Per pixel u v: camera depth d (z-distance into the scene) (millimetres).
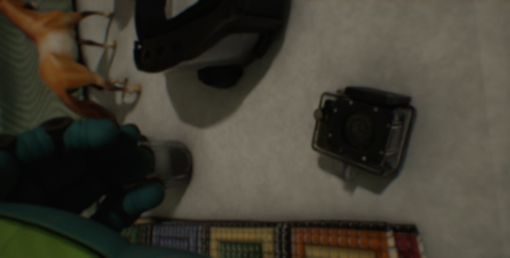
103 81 523
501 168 245
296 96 361
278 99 379
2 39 888
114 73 620
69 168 151
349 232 307
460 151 260
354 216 323
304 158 360
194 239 461
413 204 286
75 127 136
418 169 281
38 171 144
